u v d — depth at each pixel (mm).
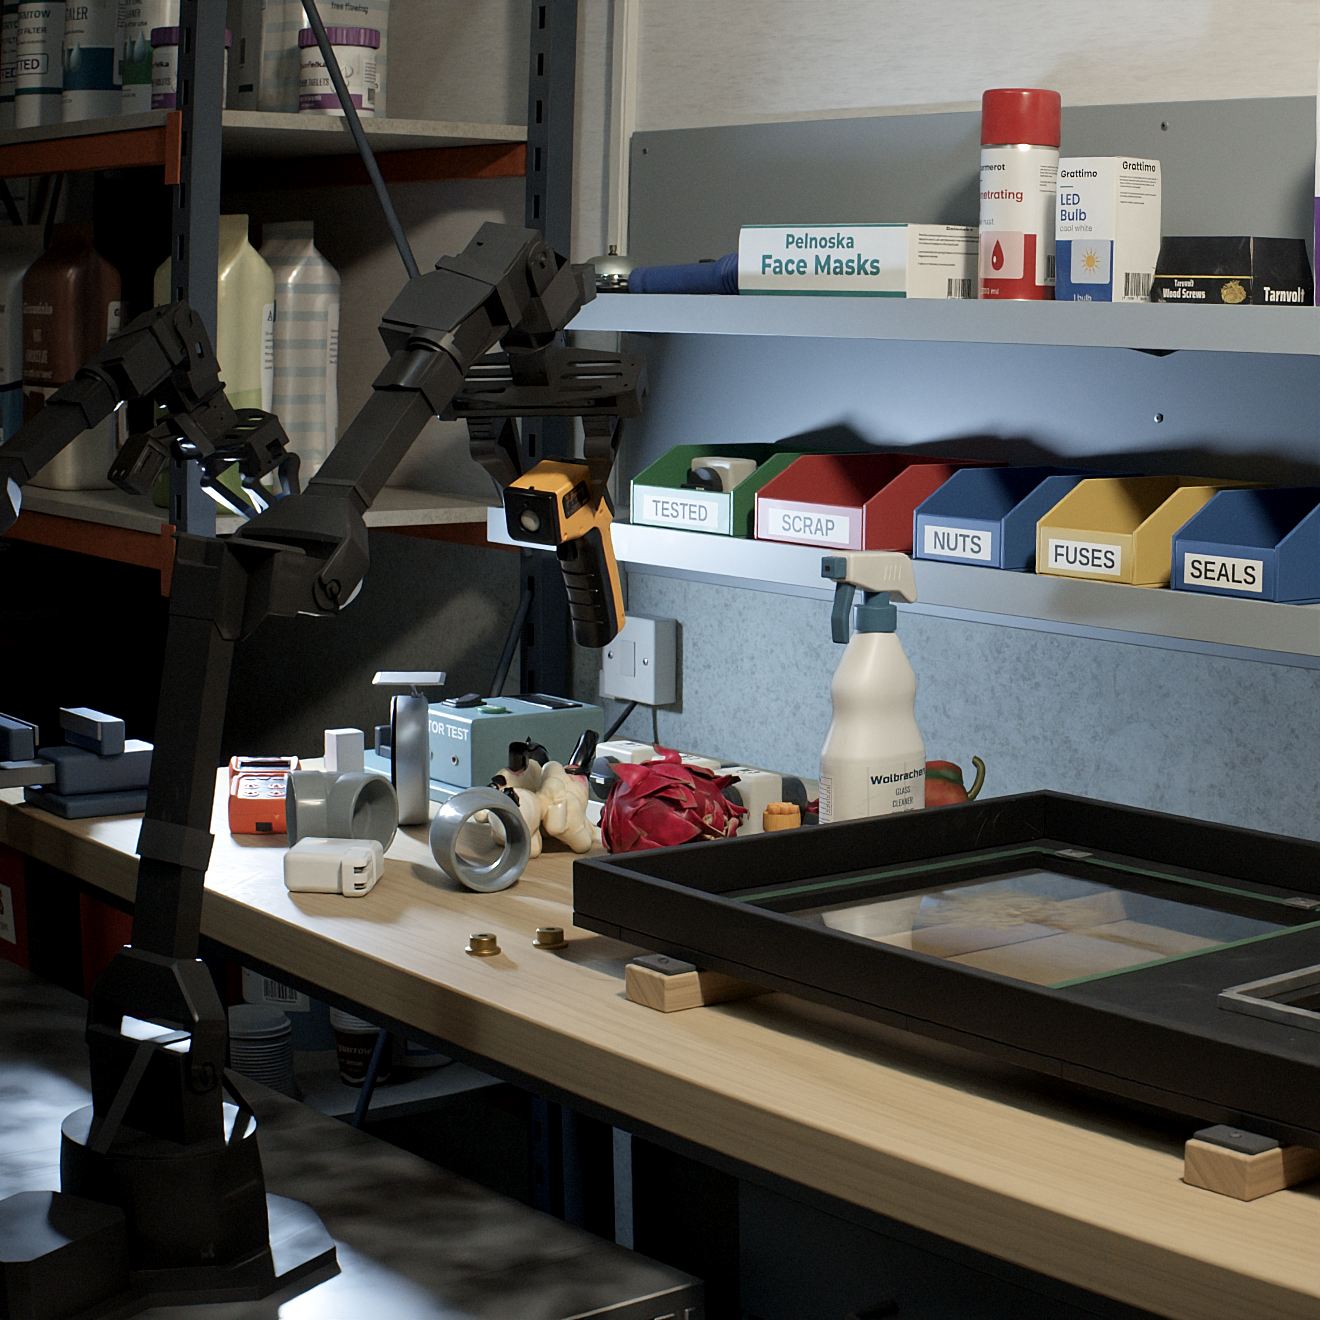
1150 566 2005
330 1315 1452
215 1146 1501
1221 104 2141
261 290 2585
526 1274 1544
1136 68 2224
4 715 2186
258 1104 1847
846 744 2035
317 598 1584
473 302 1735
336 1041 2750
